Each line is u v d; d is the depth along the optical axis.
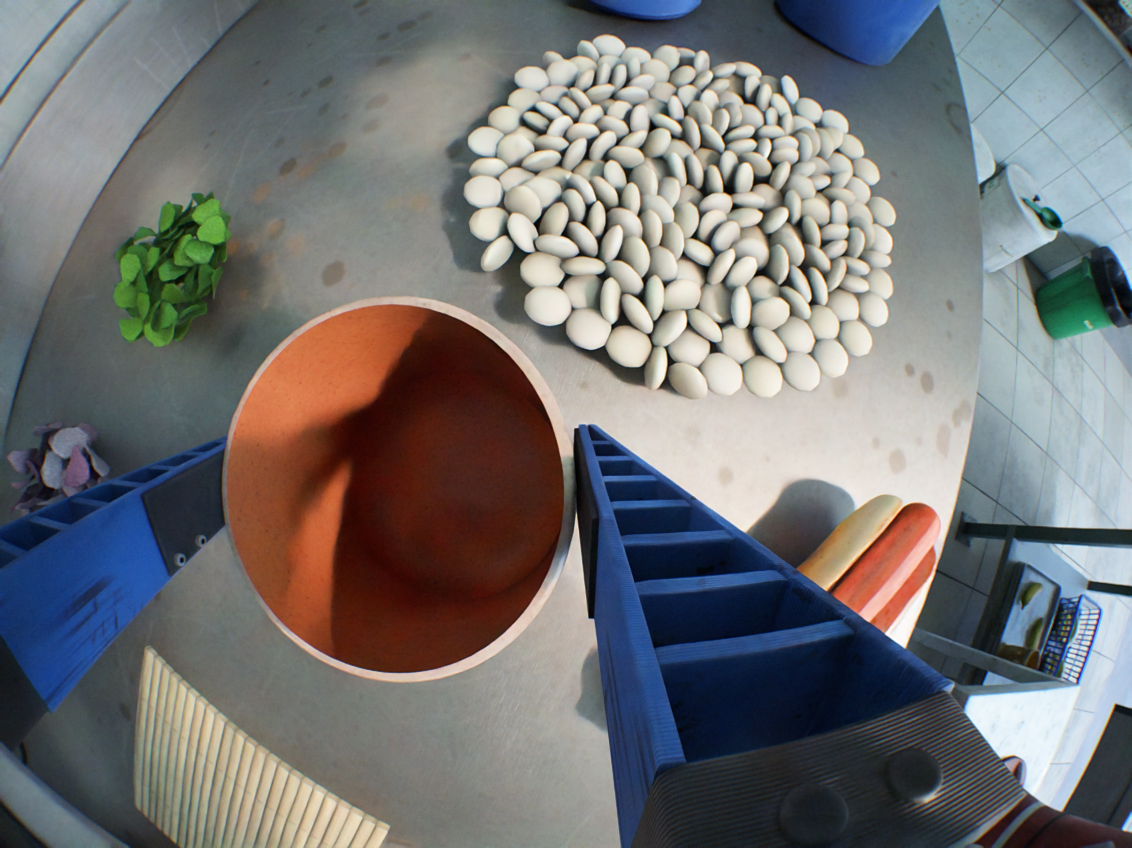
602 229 0.159
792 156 0.162
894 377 0.167
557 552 0.080
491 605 0.126
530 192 0.156
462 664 0.078
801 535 0.159
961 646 0.569
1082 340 1.089
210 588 0.156
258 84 0.193
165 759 0.138
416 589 0.146
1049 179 0.779
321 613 0.093
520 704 0.151
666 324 0.152
